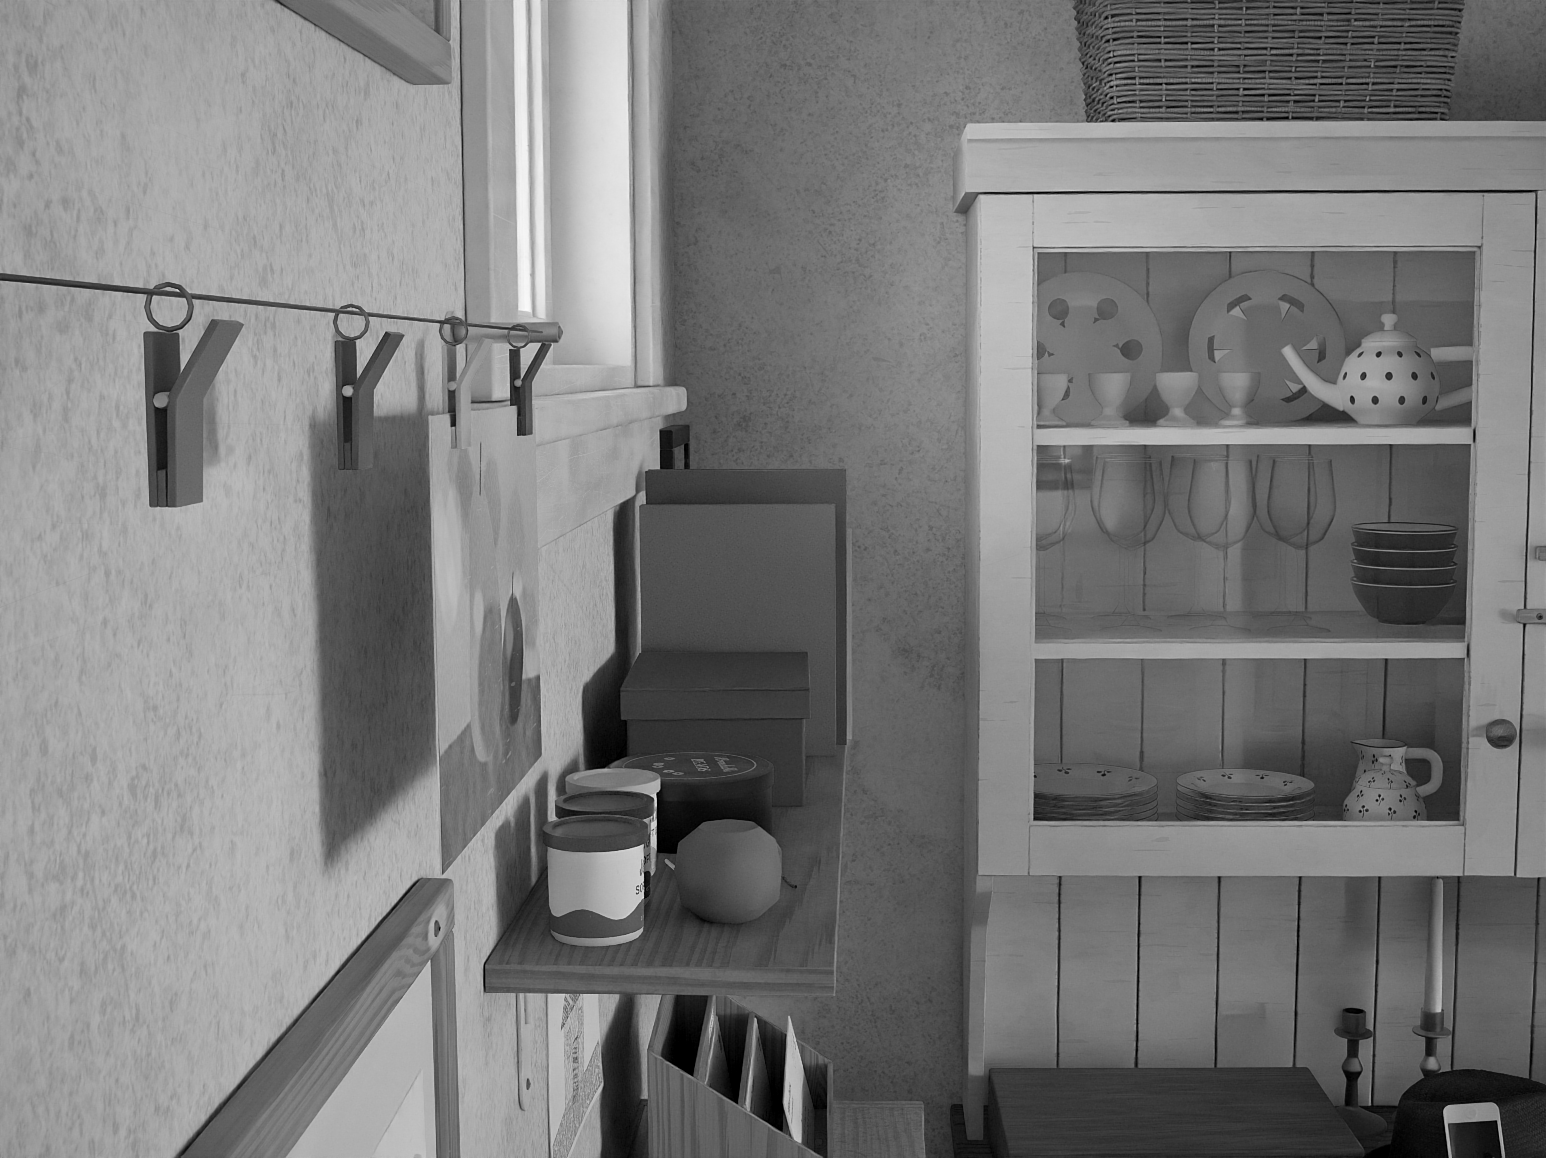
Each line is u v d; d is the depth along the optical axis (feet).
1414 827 7.355
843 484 6.338
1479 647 7.276
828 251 8.213
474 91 3.864
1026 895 8.404
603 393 5.296
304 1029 2.678
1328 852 7.379
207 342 1.688
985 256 7.210
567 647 5.266
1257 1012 8.412
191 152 2.311
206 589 2.368
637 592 6.894
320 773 2.866
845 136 8.161
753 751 5.512
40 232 1.883
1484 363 7.170
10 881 1.813
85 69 1.990
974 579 7.595
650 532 6.198
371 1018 2.891
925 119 8.140
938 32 8.102
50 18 1.901
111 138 2.062
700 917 4.395
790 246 8.217
